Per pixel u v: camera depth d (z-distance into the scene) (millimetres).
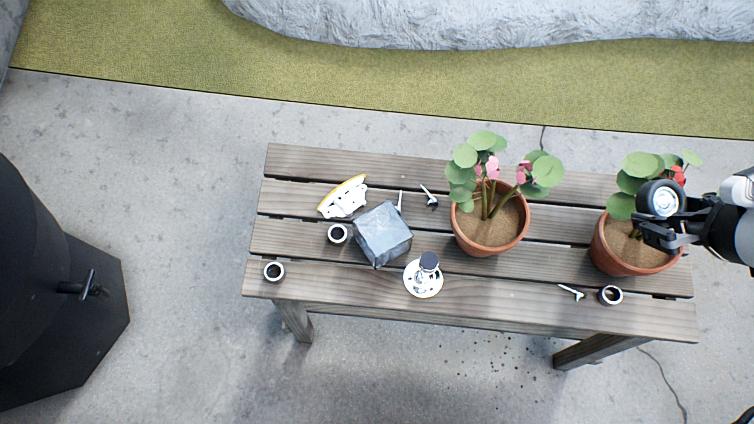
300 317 1277
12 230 1052
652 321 1056
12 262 1056
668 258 1001
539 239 1104
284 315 1246
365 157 1150
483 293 1063
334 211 1101
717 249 673
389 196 1123
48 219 1220
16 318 1125
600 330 1048
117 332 1554
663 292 1075
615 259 973
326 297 1052
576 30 1912
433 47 1910
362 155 1152
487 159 933
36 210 1149
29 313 1160
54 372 1405
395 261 1079
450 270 1076
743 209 642
